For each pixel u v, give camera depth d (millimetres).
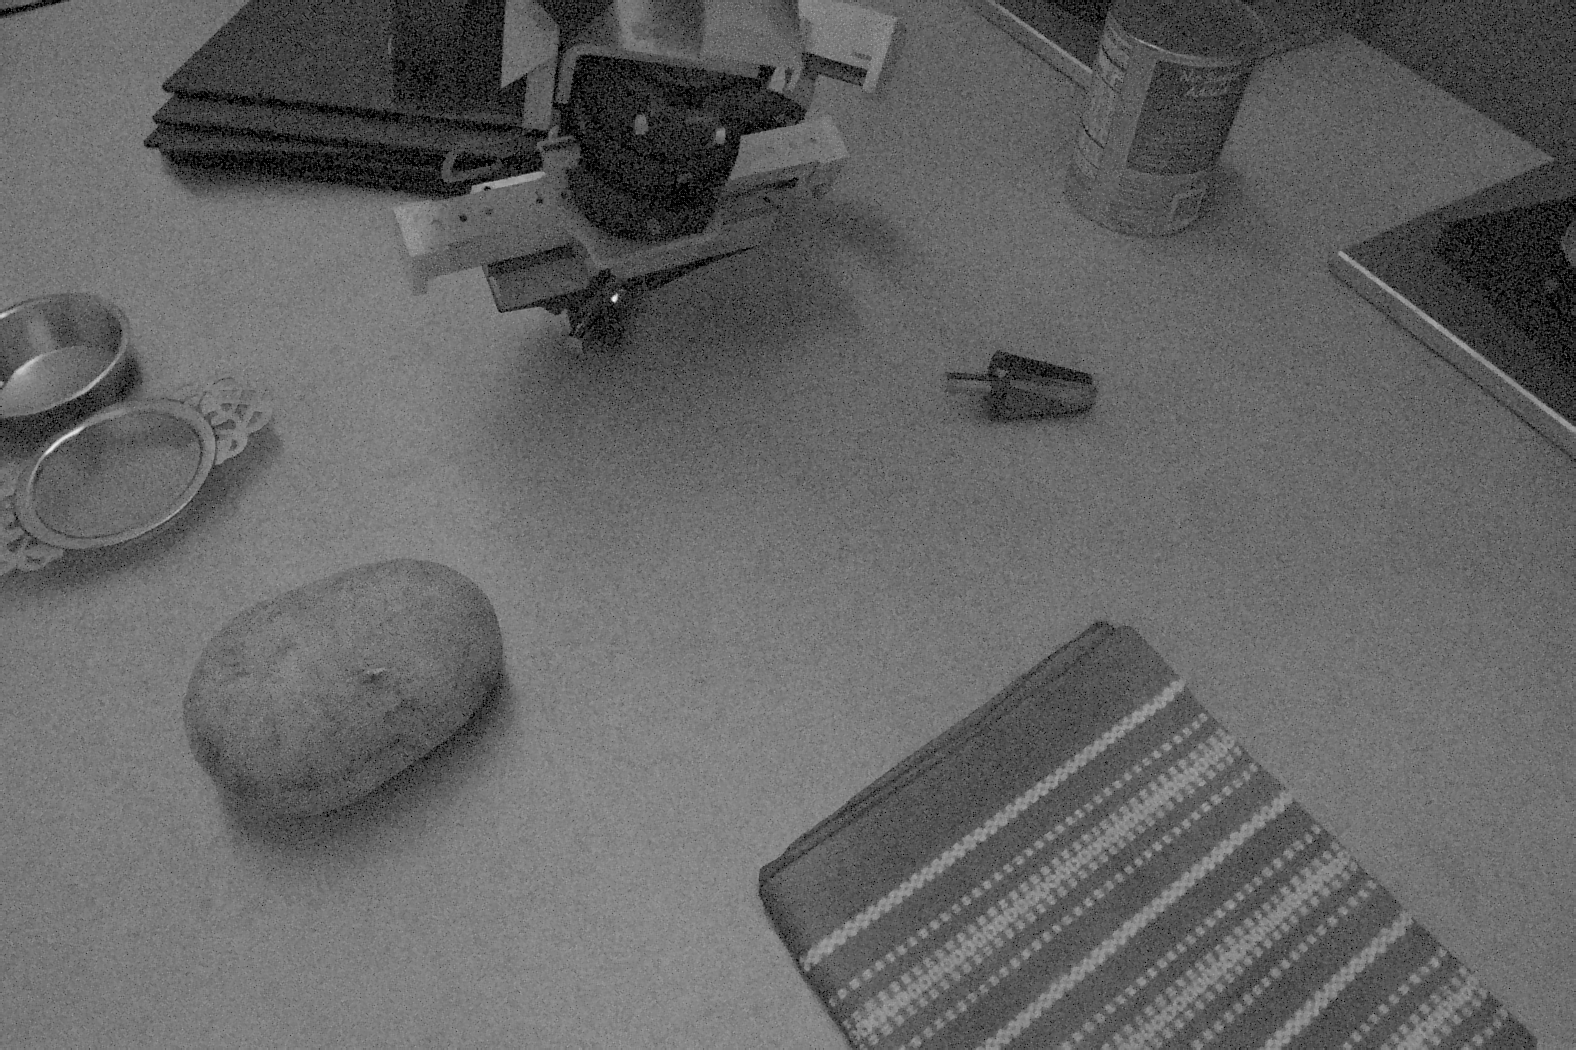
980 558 435
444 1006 326
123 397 480
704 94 331
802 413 482
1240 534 445
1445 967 321
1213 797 357
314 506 444
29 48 670
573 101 360
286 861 352
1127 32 498
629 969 334
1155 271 550
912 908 335
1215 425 483
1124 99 518
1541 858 361
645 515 445
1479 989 318
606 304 490
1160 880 344
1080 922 337
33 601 412
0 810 359
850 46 457
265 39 593
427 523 440
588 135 368
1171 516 450
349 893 346
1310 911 337
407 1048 318
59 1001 322
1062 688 374
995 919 334
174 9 701
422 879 350
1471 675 405
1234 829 351
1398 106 658
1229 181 601
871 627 414
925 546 438
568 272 439
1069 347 513
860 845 341
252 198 573
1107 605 422
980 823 352
